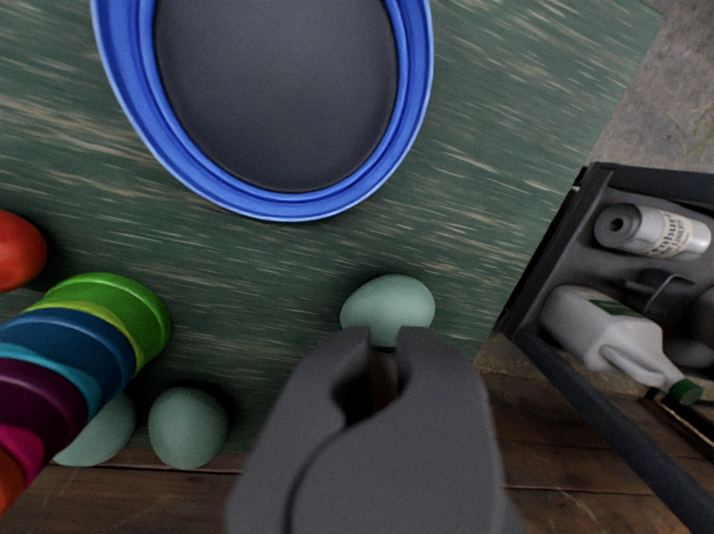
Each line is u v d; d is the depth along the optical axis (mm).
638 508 777
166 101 185
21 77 177
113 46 159
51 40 172
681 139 834
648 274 750
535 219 262
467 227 256
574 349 668
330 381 104
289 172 216
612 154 825
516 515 72
